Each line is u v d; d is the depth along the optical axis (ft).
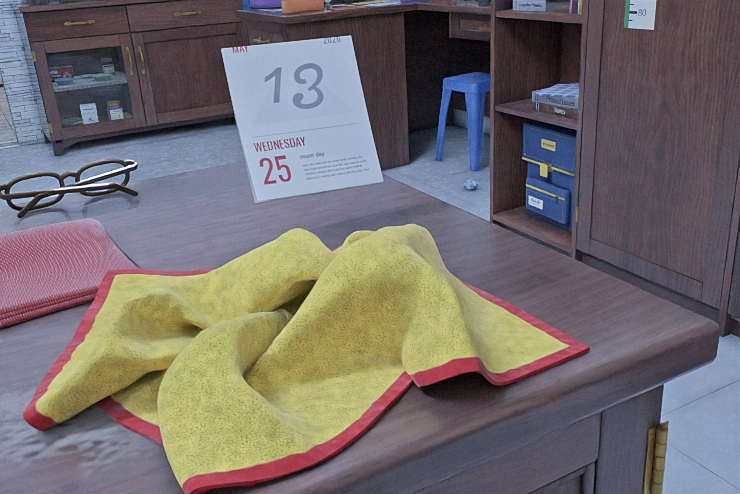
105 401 1.241
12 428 1.203
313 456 1.071
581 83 7.170
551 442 1.369
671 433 5.246
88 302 1.626
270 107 1.876
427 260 1.363
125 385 1.221
